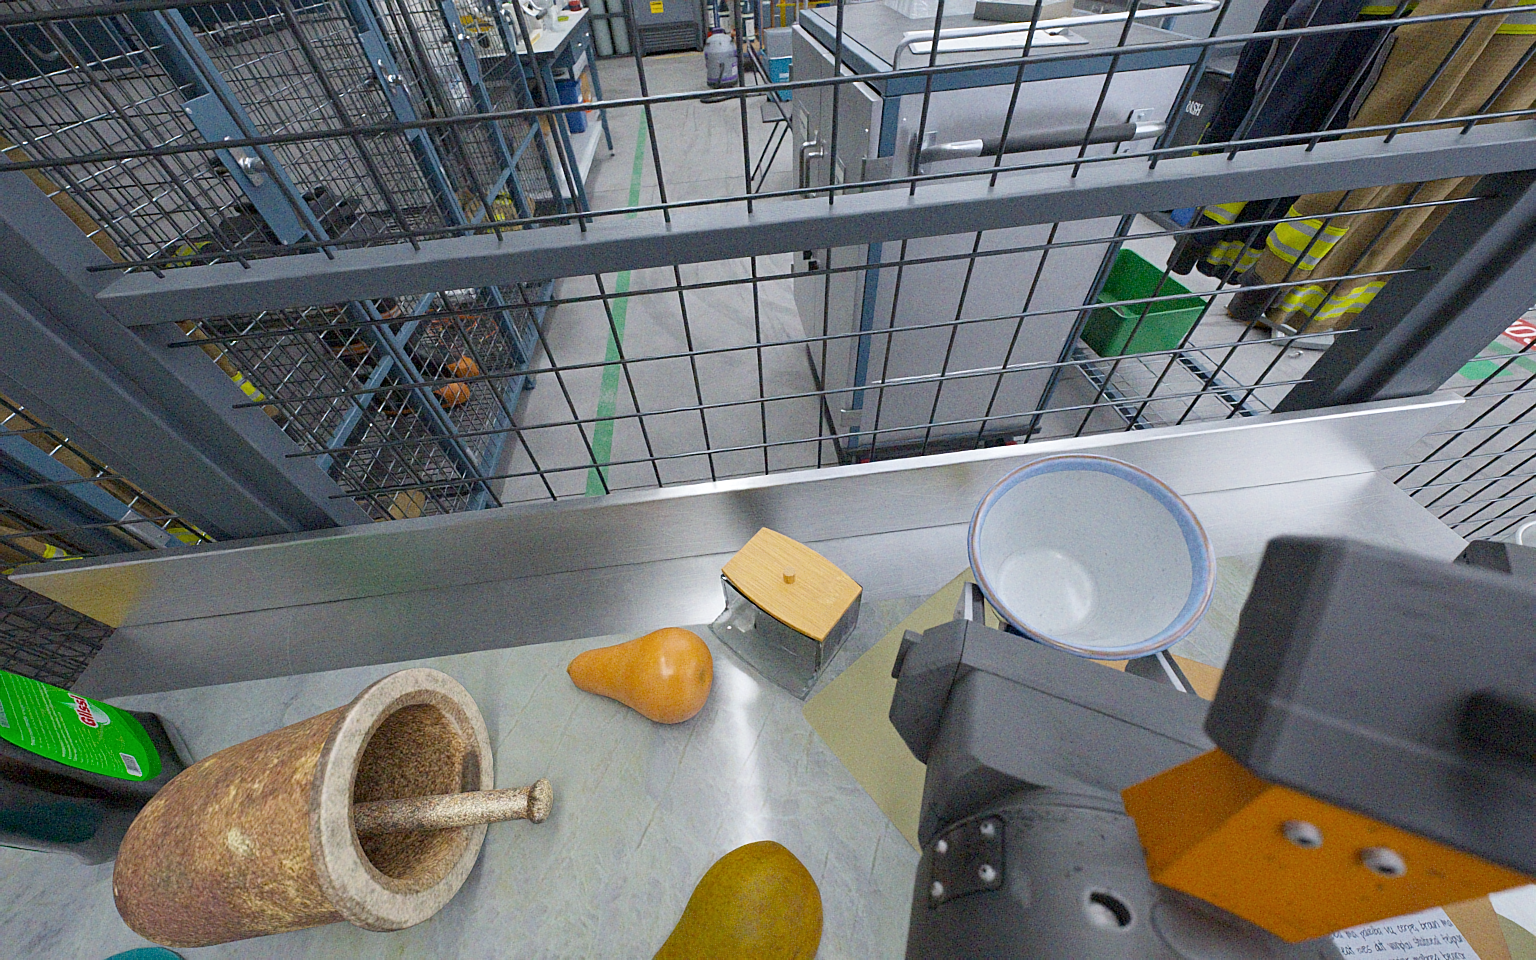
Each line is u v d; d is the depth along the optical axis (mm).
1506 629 65
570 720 405
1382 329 419
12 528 835
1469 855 67
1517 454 1654
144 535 698
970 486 465
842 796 359
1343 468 505
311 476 428
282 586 467
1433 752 66
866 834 343
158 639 479
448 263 299
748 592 388
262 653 462
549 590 486
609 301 2697
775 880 273
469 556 464
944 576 469
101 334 309
